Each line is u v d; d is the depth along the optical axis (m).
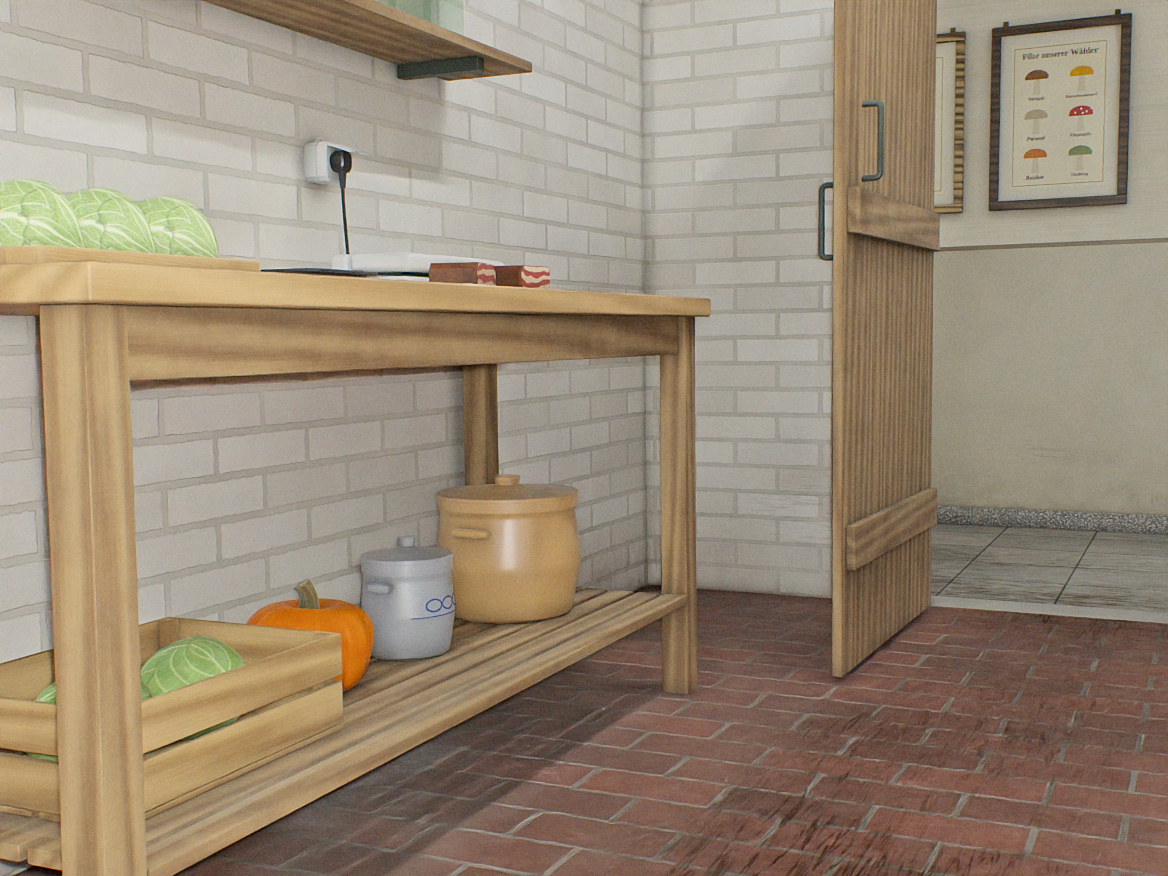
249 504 2.458
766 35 3.920
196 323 1.509
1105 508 5.234
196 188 2.314
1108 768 2.416
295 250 2.564
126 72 2.163
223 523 2.395
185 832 1.549
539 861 2.013
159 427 2.245
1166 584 4.136
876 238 3.150
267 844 2.095
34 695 1.831
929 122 3.621
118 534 1.389
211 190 2.348
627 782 2.360
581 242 3.718
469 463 3.109
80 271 1.311
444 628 2.372
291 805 1.662
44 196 1.496
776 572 4.032
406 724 1.963
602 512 3.888
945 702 2.848
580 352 2.424
